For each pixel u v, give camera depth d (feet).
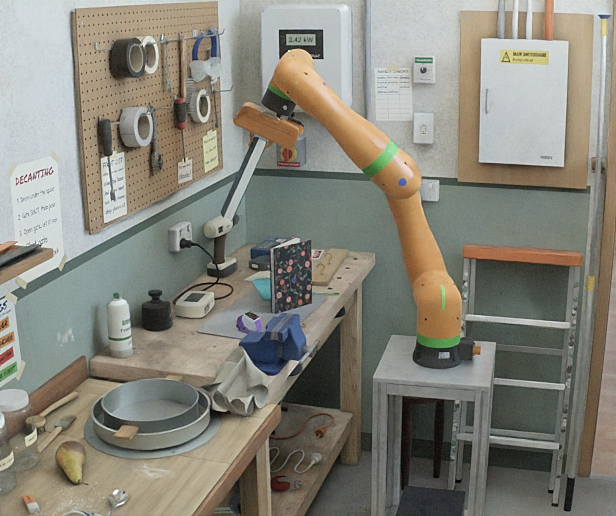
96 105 7.761
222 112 10.771
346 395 11.580
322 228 11.503
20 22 6.655
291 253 9.112
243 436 6.907
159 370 7.855
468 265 10.650
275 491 9.731
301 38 10.358
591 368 10.876
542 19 9.932
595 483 11.136
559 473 10.547
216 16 10.171
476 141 10.556
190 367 7.894
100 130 7.790
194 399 7.226
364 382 11.926
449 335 8.595
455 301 8.527
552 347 11.016
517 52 9.805
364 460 11.954
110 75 7.952
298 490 9.770
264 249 10.967
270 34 10.461
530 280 10.871
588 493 10.911
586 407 11.033
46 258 6.196
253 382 7.533
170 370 7.833
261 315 9.115
